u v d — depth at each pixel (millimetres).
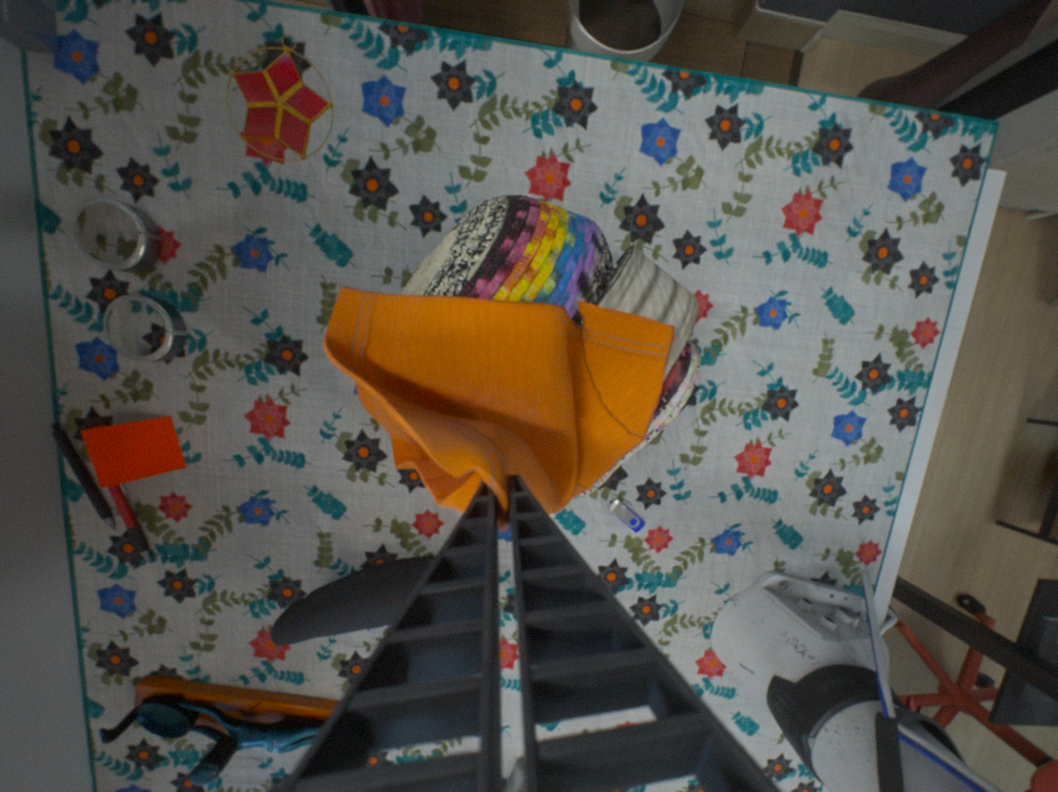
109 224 349
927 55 1094
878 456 434
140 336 366
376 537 414
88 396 372
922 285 405
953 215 395
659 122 363
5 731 356
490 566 76
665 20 843
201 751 443
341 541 412
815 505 440
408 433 250
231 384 378
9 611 351
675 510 430
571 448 227
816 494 438
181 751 442
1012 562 1403
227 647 424
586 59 351
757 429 420
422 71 344
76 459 374
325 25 334
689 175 373
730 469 426
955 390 1276
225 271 361
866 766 281
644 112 361
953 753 299
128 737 435
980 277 1217
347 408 389
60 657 397
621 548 434
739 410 415
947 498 1342
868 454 433
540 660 69
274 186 352
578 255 209
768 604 421
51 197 342
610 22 835
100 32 324
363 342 200
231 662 427
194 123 340
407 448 275
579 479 257
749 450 424
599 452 244
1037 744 1557
